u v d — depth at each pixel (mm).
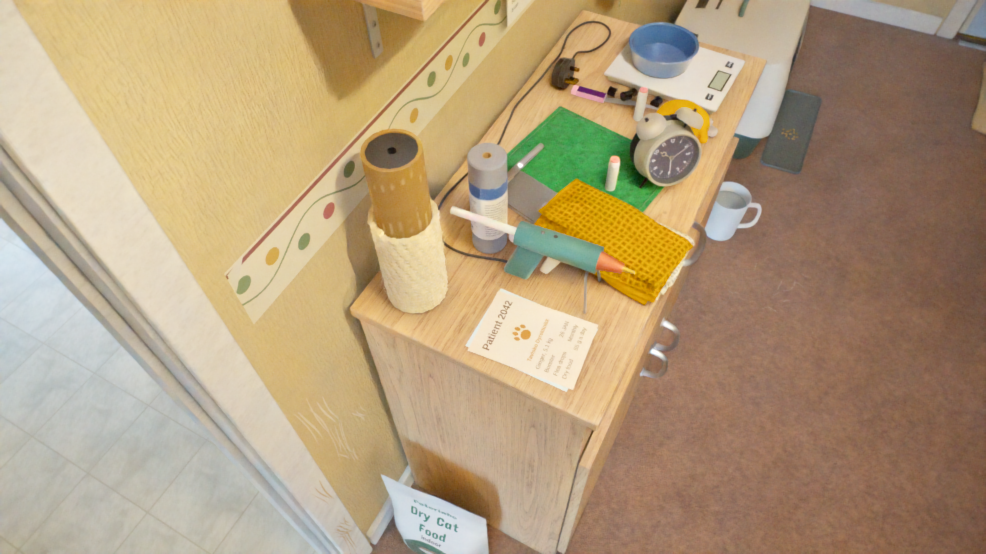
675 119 985
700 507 1504
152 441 1630
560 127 1122
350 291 945
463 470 1271
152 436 1638
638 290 906
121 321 619
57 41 441
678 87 1151
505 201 894
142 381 1730
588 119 1132
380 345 995
